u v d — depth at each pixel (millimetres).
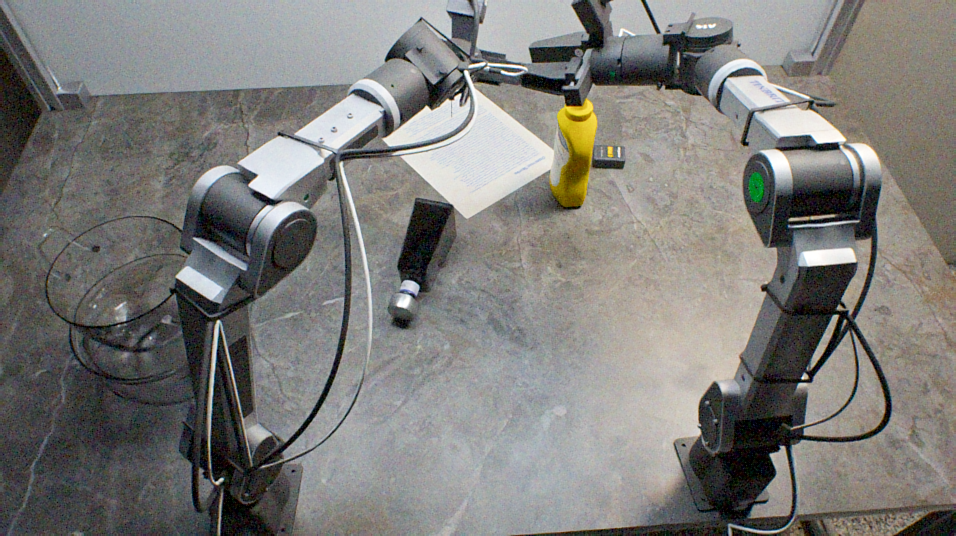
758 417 706
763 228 583
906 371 919
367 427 871
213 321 550
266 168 566
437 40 687
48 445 858
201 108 1258
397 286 1008
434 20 1206
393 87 638
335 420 877
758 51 1305
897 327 962
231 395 589
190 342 600
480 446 855
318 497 817
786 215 565
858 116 1567
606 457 846
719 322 968
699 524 807
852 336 603
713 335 955
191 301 557
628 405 889
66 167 1163
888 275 1018
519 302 990
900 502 811
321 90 1289
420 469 837
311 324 967
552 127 1223
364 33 1217
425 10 1189
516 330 960
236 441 625
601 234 1069
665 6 1215
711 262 1034
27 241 1063
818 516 814
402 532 791
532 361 930
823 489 821
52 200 1116
